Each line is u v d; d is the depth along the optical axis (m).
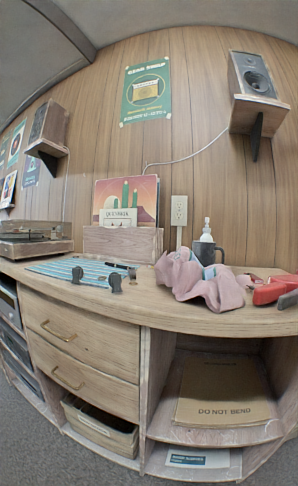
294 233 0.571
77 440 0.452
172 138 0.737
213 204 0.696
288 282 0.263
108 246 0.695
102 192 0.752
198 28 0.611
